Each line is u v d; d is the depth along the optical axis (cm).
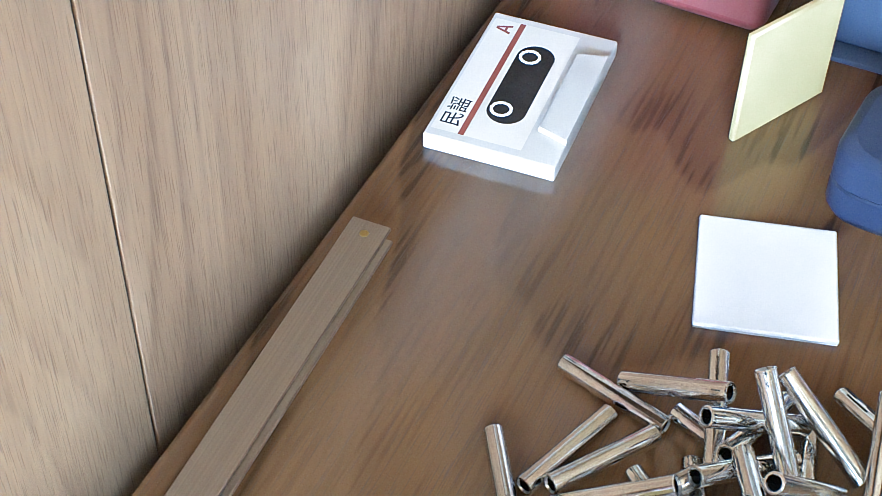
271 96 59.9
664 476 53.8
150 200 53.4
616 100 73.0
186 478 55.5
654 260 65.4
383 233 64.7
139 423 58.3
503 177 69.0
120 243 52.5
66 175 47.8
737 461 54.1
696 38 76.5
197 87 54.0
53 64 45.2
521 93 71.8
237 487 56.7
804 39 69.4
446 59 77.8
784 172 69.5
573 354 61.6
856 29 72.9
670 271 65.0
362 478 57.1
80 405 53.5
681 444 58.5
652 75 74.4
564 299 63.7
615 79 74.1
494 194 68.2
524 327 62.6
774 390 54.9
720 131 71.5
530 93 71.8
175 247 56.4
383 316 62.9
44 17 44.0
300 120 63.2
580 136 71.1
